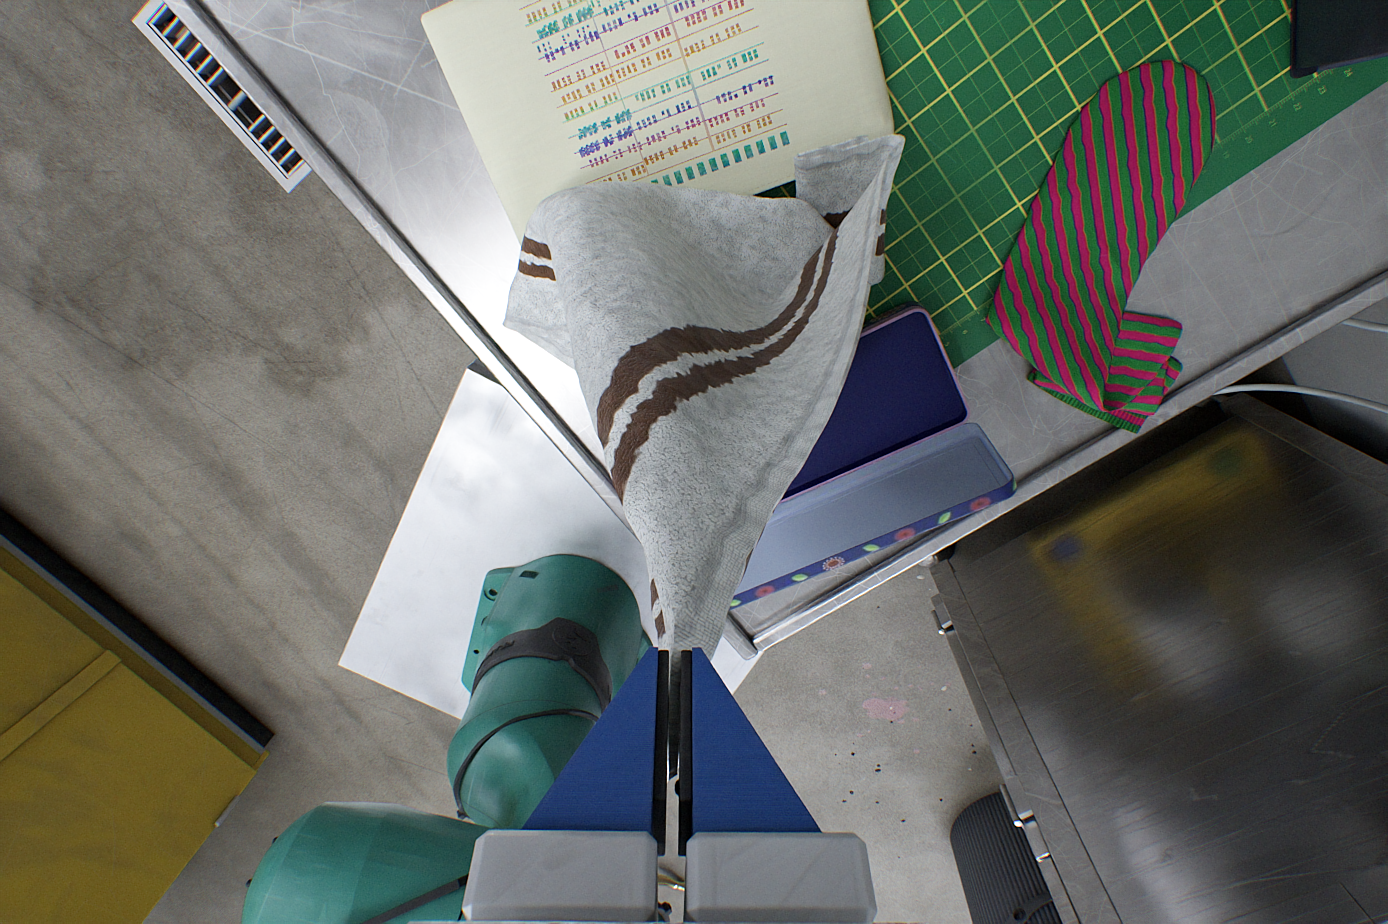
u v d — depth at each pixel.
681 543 0.168
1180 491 1.202
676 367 0.237
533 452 0.712
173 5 0.415
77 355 1.479
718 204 0.427
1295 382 1.256
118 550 1.656
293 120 0.436
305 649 1.738
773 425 0.234
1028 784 0.969
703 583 0.159
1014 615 1.222
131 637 1.694
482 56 0.415
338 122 0.442
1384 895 0.664
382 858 0.443
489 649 0.684
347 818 0.463
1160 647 1.005
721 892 0.102
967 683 1.197
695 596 0.155
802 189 0.428
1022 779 0.980
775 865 0.105
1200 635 0.982
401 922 0.425
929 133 0.425
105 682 1.553
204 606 1.705
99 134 1.313
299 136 0.438
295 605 1.690
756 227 0.432
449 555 0.762
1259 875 0.742
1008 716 1.072
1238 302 0.455
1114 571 1.160
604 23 0.403
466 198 0.455
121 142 1.316
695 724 0.126
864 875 0.104
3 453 1.574
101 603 1.683
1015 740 1.034
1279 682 0.873
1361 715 0.795
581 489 0.724
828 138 0.415
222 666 1.771
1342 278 0.447
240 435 1.529
